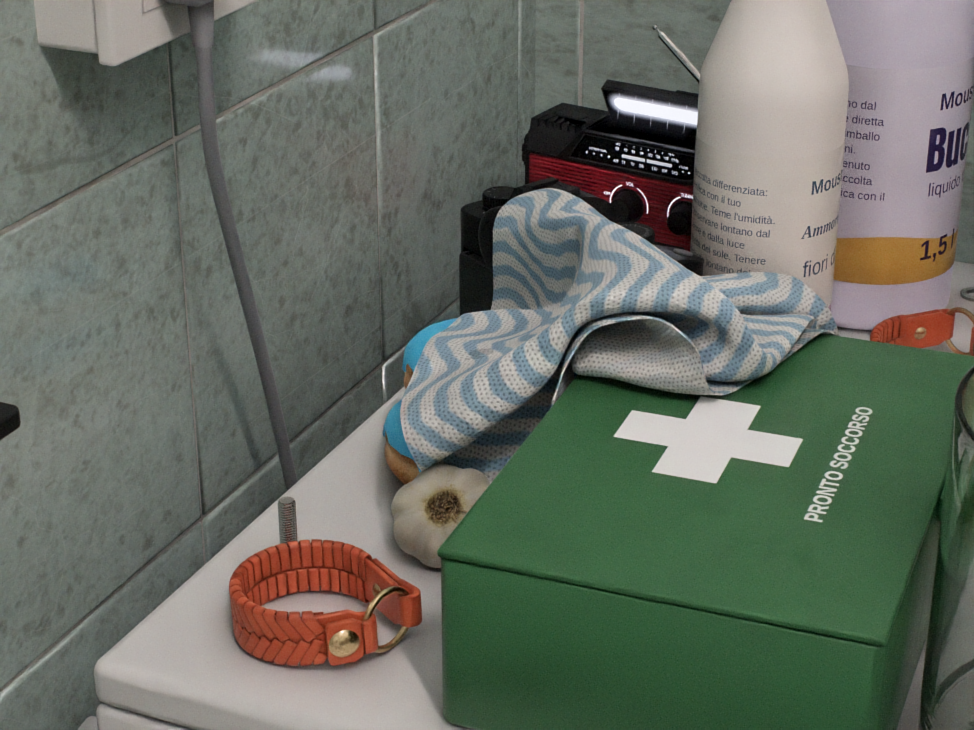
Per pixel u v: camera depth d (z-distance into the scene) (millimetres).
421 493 858
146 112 866
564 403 835
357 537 888
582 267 882
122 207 861
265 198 980
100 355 866
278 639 786
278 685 781
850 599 691
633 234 887
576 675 723
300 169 1009
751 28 948
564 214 929
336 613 784
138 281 884
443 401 849
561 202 954
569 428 814
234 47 925
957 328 1103
